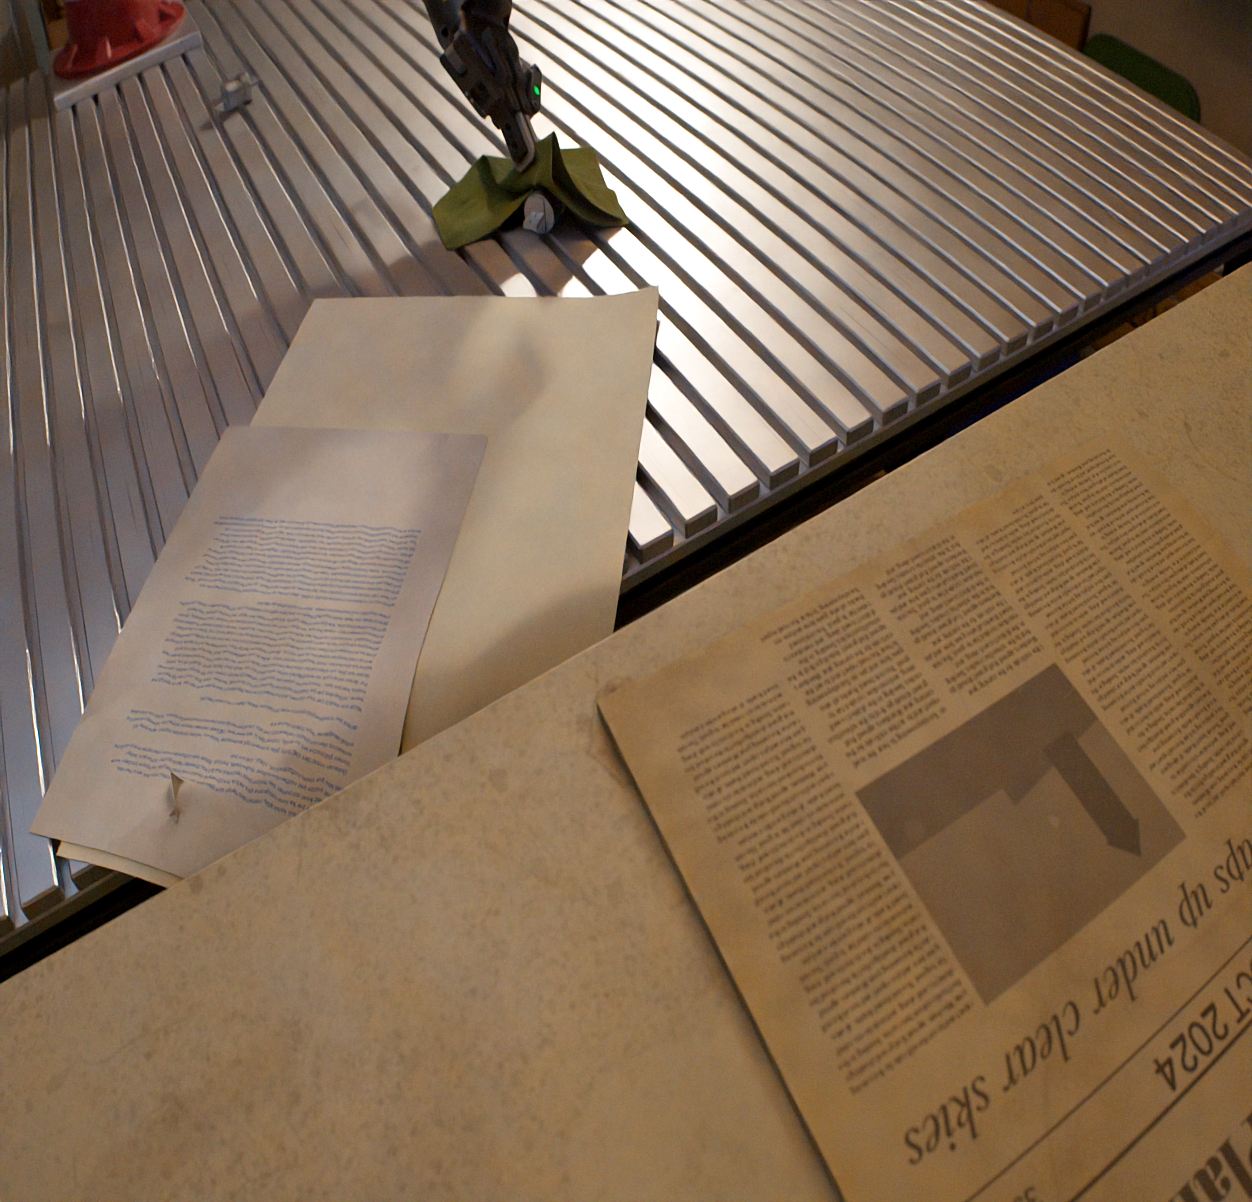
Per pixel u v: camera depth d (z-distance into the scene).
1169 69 2.055
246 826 0.523
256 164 0.999
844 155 0.928
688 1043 0.342
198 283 0.858
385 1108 0.333
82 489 0.695
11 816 0.523
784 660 0.435
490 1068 0.340
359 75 1.122
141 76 1.268
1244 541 0.466
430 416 0.709
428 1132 0.327
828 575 0.469
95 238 0.971
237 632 0.595
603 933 0.370
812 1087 0.324
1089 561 0.457
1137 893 0.354
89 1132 0.326
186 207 0.985
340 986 0.361
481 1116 0.330
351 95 1.086
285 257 0.894
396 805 0.408
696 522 0.634
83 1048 0.346
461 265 0.831
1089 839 0.370
